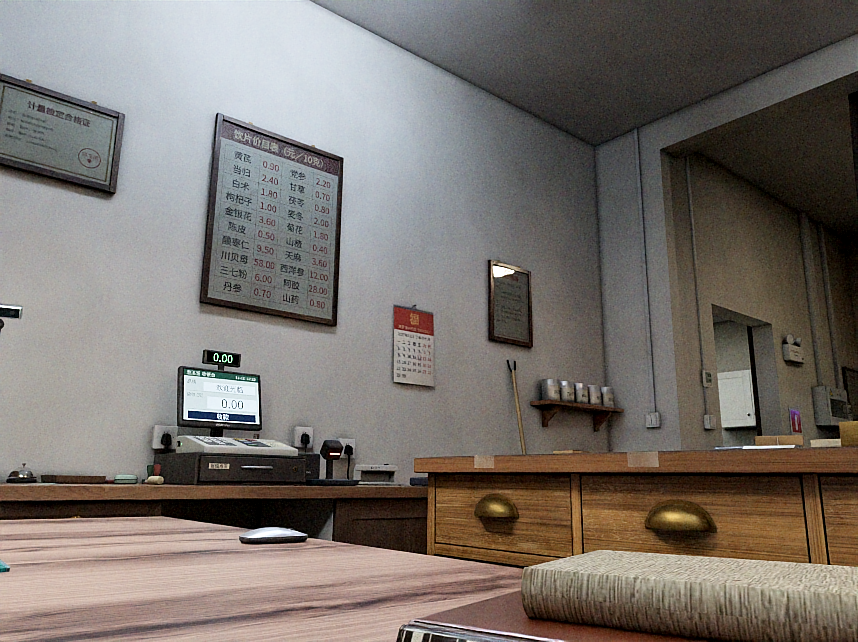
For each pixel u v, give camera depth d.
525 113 4.394
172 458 2.341
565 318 4.310
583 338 4.396
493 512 1.149
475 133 4.047
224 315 2.835
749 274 4.986
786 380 5.095
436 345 3.568
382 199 3.495
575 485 1.059
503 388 3.840
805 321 5.514
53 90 2.523
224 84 3.015
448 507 1.272
